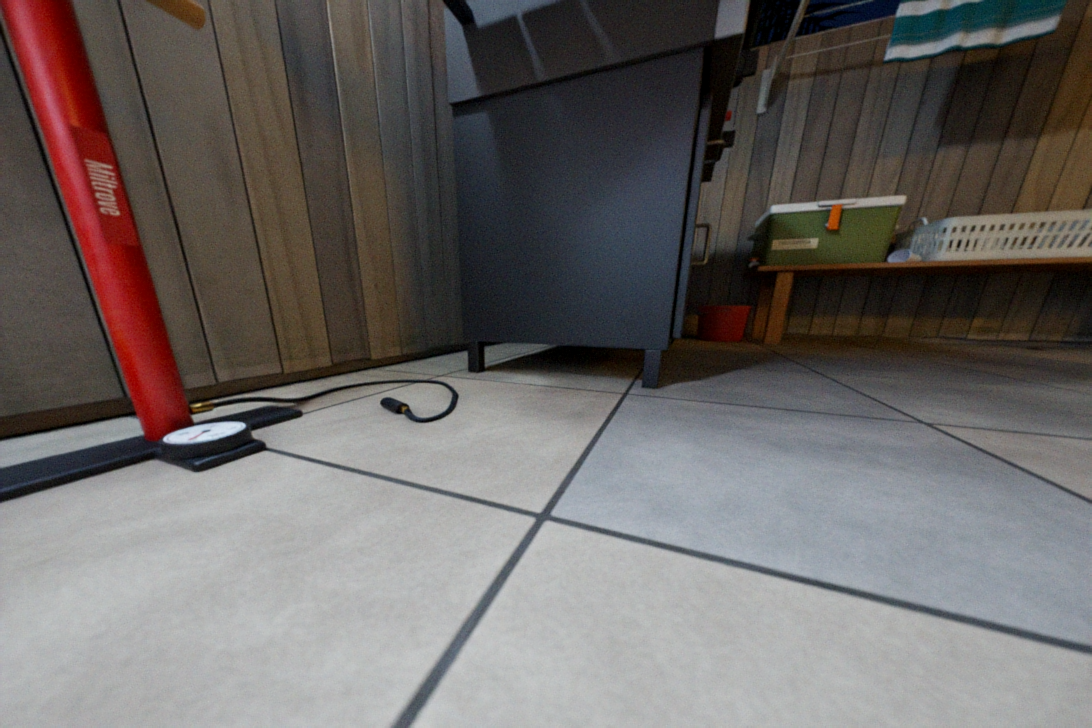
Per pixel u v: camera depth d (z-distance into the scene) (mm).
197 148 498
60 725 124
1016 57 1336
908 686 139
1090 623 169
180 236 495
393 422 451
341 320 743
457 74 630
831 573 199
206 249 521
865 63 1487
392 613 171
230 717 127
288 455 350
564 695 135
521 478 306
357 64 706
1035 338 1508
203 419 455
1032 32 1004
